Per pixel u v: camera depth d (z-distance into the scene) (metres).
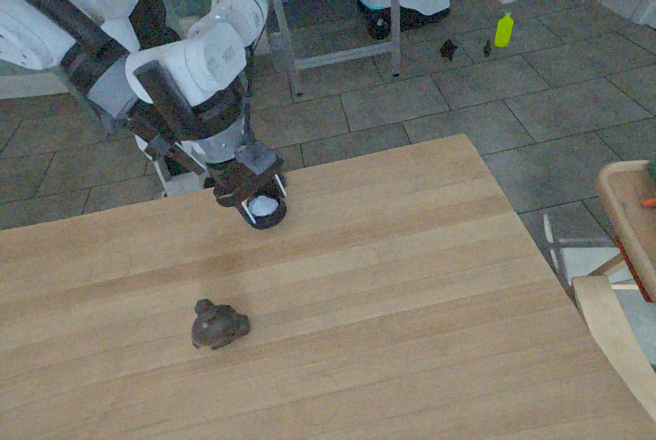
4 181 2.338
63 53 0.521
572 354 0.515
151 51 0.495
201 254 0.689
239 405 0.523
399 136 2.202
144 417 0.528
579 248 1.630
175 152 0.602
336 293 0.609
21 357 0.608
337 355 0.549
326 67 2.749
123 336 0.607
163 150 0.577
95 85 0.533
